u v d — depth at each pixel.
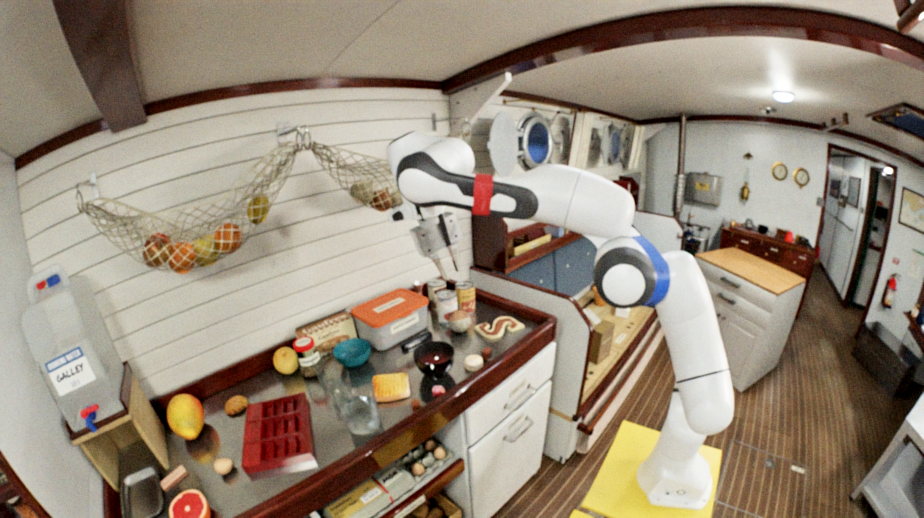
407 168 0.556
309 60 0.740
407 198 0.592
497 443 1.121
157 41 0.337
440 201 0.580
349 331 1.137
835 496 0.870
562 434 1.561
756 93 1.330
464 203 0.570
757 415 1.650
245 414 0.802
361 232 1.177
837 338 2.152
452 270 1.577
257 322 0.959
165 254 0.553
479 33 0.810
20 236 0.281
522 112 1.650
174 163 0.651
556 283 2.159
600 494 0.720
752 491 1.177
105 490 0.385
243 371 0.933
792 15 0.377
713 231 3.131
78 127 0.379
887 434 0.959
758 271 1.895
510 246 1.810
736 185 2.788
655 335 2.146
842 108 0.980
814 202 2.183
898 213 1.384
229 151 0.765
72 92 0.261
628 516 0.645
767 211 2.615
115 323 0.593
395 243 1.300
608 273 0.510
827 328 2.346
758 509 1.066
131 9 0.206
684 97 1.768
